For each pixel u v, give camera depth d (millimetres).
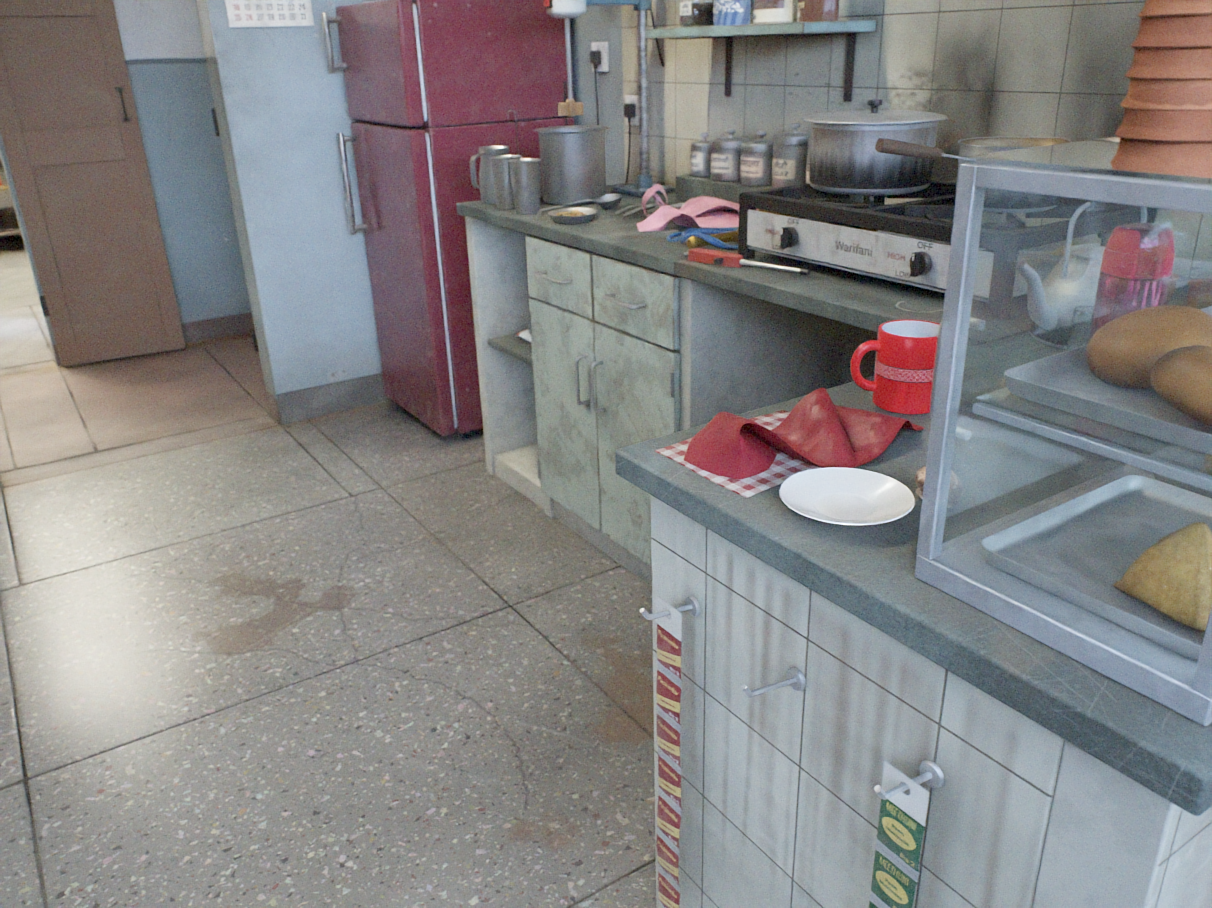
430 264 3065
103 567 2605
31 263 4142
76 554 2679
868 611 789
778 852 1025
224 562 2612
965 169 665
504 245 2849
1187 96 558
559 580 2472
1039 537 807
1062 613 704
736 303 2064
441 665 2149
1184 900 700
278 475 3136
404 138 2945
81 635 2302
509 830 1692
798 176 2314
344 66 3195
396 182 3084
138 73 4139
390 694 2058
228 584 2503
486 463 3101
